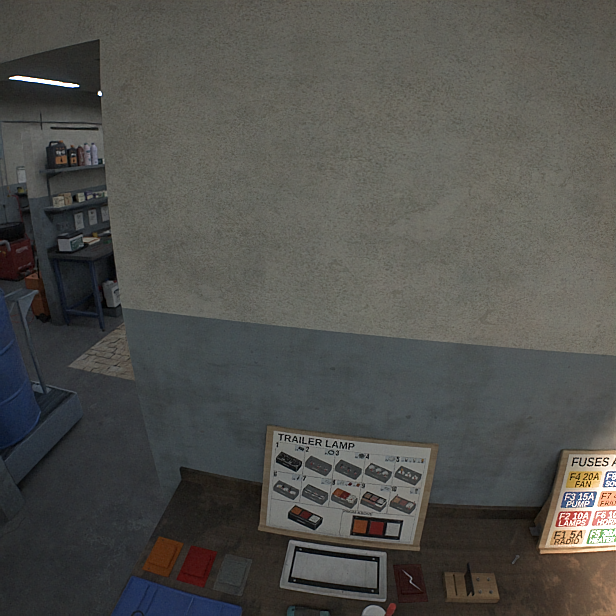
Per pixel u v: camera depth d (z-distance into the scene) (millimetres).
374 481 921
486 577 783
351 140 680
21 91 5479
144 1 627
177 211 792
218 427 1011
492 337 778
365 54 614
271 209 757
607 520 819
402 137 661
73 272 4051
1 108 5148
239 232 787
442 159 663
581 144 597
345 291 797
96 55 791
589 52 530
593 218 643
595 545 822
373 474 922
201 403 987
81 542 1632
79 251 3686
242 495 1075
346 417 923
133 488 2025
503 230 690
